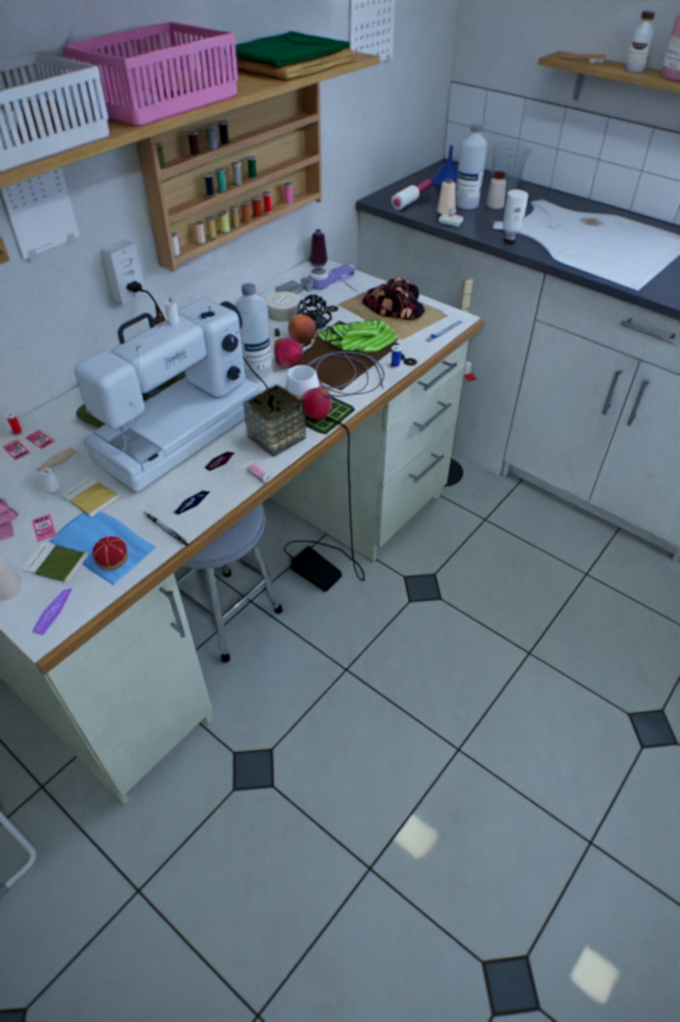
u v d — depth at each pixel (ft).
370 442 6.504
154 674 5.109
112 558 4.325
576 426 7.455
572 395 7.262
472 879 5.406
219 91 4.640
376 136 7.307
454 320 6.523
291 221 6.907
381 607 7.259
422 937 5.119
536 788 5.919
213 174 5.833
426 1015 4.767
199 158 5.430
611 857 5.518
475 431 8.470
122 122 4.363
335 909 5.254
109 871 5.431
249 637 6.994
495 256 6.814
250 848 5.569
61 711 4.762
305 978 4.929
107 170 5.074
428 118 7.873
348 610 7.232
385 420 6.201
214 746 6.182
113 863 5.479
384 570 7.607
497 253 6.778
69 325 5.456
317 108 6.175
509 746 6.188
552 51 6.993
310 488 7.650
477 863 5.491
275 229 6.782
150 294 5.489
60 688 4.321
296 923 5.184
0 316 4.957
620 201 7.413
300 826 5.695
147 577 4.360
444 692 6.568
